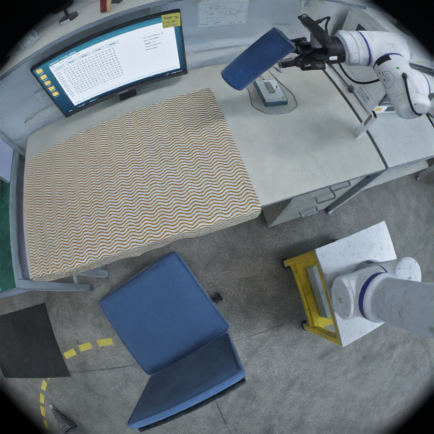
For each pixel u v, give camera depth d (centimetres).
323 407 126.9
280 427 123.9
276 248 154.6
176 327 98.9
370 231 97.5
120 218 80.9
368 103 89.2
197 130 89.2
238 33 83.3
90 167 85.8
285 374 134.9
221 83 95.7
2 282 73.2
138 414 55.6
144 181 84.2
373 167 87.0
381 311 51.9
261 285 149.2
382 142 90.4
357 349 137.4
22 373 125.8
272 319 144.1
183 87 95.1
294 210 125.9
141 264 151.7
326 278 92.9
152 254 153.2
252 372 135.7
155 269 105.8
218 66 98.7
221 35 82.8
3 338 132.2
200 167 85.5
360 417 121.7
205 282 149.5
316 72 99.6
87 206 82.1
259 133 89.2
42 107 82.0
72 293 145.9
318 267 97.1
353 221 159.1
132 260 152.2
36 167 86.5
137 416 54.5
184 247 154.5
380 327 140.6
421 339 135.5
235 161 86.1
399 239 156.0
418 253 153.2
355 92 94.2
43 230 79.8
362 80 85.1
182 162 85.9
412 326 38.8
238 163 85.9
